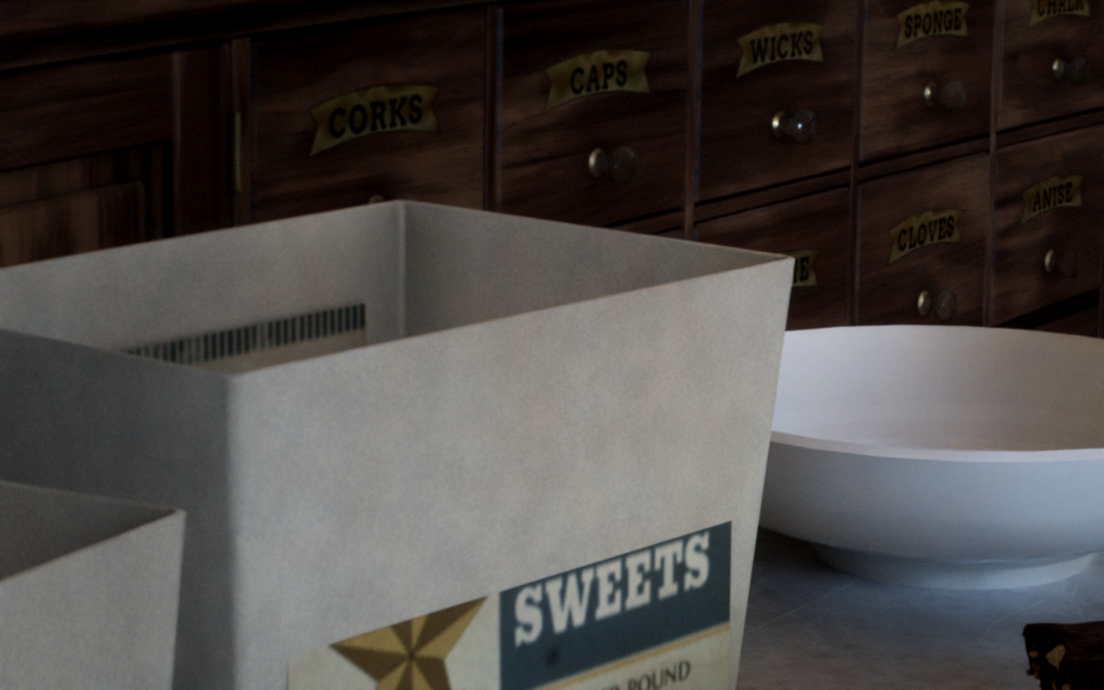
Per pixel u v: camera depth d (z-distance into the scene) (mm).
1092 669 438
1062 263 3051
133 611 279
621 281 442
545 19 2178
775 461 516
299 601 359
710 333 412
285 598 357
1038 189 2973
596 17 2236
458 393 374
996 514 511
